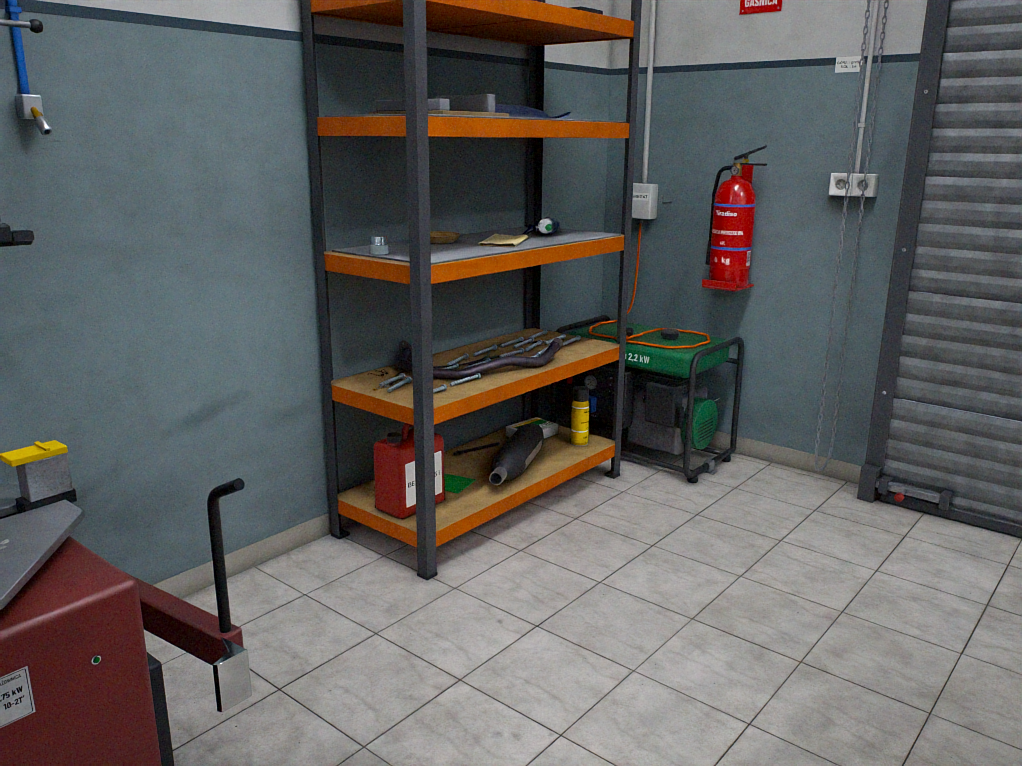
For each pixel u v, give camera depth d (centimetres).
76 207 194.1
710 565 255.2
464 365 278.0
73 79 188.5
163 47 202.8
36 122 177.7
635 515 288.5
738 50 310.9
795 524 282.8
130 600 126.9
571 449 309.9
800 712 190.1
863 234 296.3
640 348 315.9
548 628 221.7
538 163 315.4
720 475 323.4
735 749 178.4
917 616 228.8
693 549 265.0
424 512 239.4
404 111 233.3
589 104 339.9
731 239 311.8
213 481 236.0
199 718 186.4
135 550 221.5
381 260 231.3
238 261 229.3
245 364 237.1
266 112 227.5
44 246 190.3
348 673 202.5
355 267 236.5
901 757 176.5
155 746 135.2
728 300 334.6
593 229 358.5
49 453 141.6
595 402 331.1
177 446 225.3
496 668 204.9
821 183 301.9
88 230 197.1
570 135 259.3
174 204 212.2
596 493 306.1
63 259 194.0
